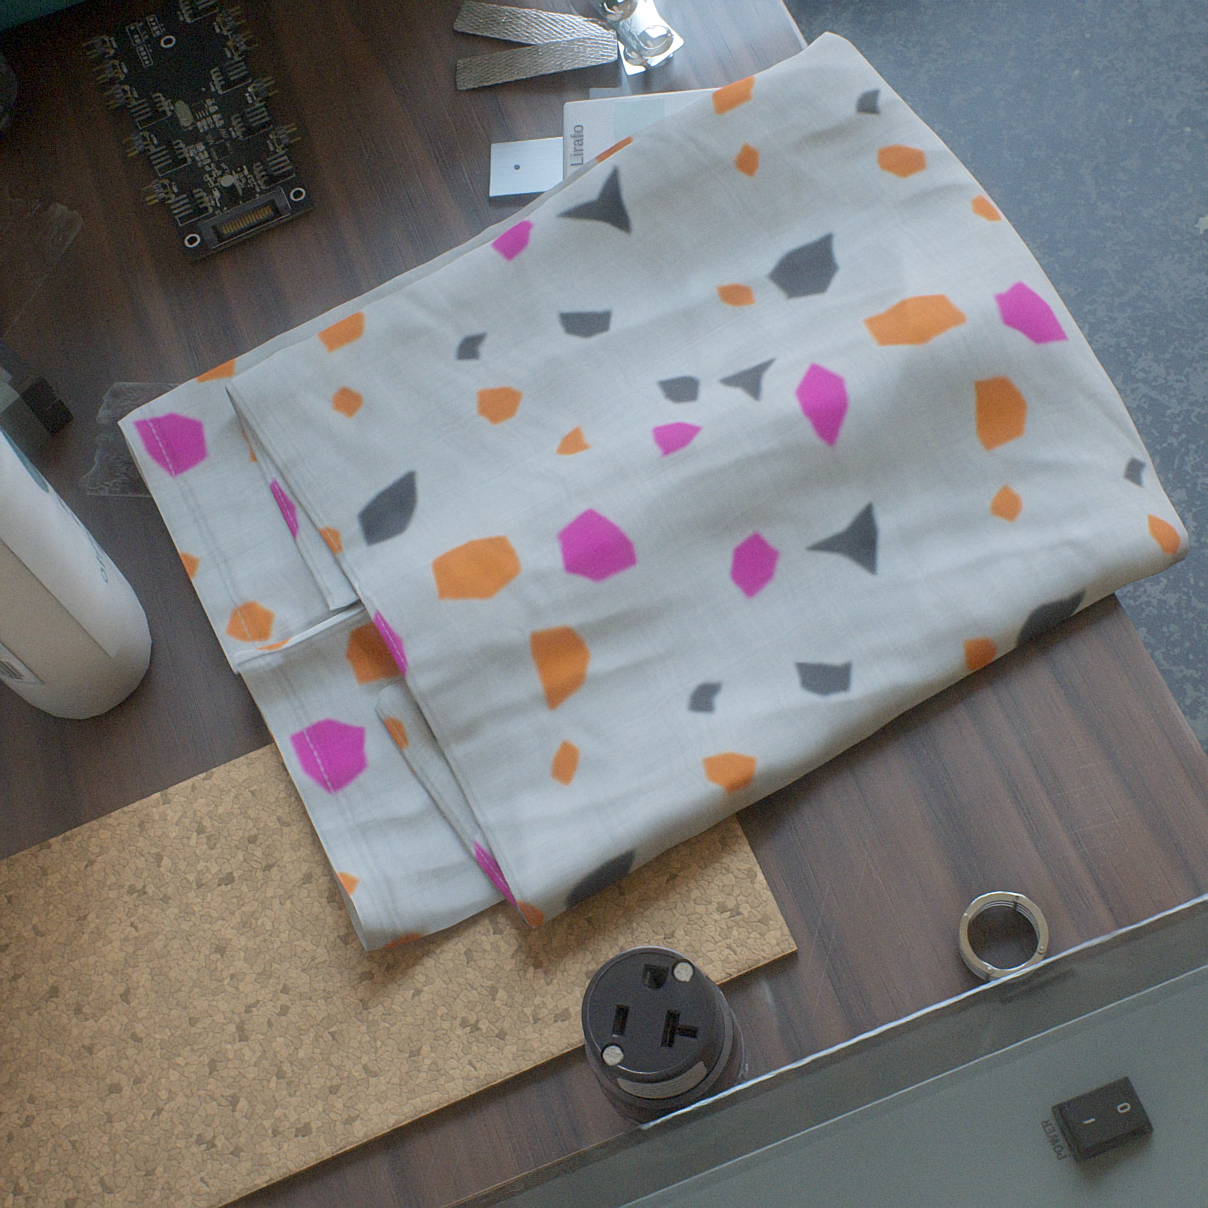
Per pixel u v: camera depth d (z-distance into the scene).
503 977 0.553
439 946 0.560
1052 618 0.576
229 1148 0.542
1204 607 1.434
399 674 0.595
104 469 0.652
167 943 0.571
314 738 0.589
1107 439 0.604
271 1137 0.542
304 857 0.577
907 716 0.575
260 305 0.674
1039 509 0.588
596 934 0.555
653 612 0.585
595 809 0.559
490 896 0.561
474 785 0.571
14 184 0.713
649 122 0.671
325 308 0.669
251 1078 0.550
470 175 0.687
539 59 0.700
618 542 0.587
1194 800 0.553
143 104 0.718
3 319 0.686
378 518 0.619
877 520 0.594
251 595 0.618
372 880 0.561
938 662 0.571
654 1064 0.464
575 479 0.604
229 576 0.622
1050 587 0.576
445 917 0.559
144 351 0.672
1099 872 0.547
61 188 0.709
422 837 0.570
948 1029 0.533
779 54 0.692
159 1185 0.540
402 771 0.581
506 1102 0.541
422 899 0.560
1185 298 1.552
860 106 0.650
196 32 0.730
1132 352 1.537
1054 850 0.552
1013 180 1.625
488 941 0.558
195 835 0.585
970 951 0.533
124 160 0.711
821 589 0.588
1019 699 0.573
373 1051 0.549
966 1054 0.530
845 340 0.611
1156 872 0.545
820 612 0.584
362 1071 0.546
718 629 0.584
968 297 0.610
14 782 0.605
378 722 0.588
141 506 0.644
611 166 0.653
